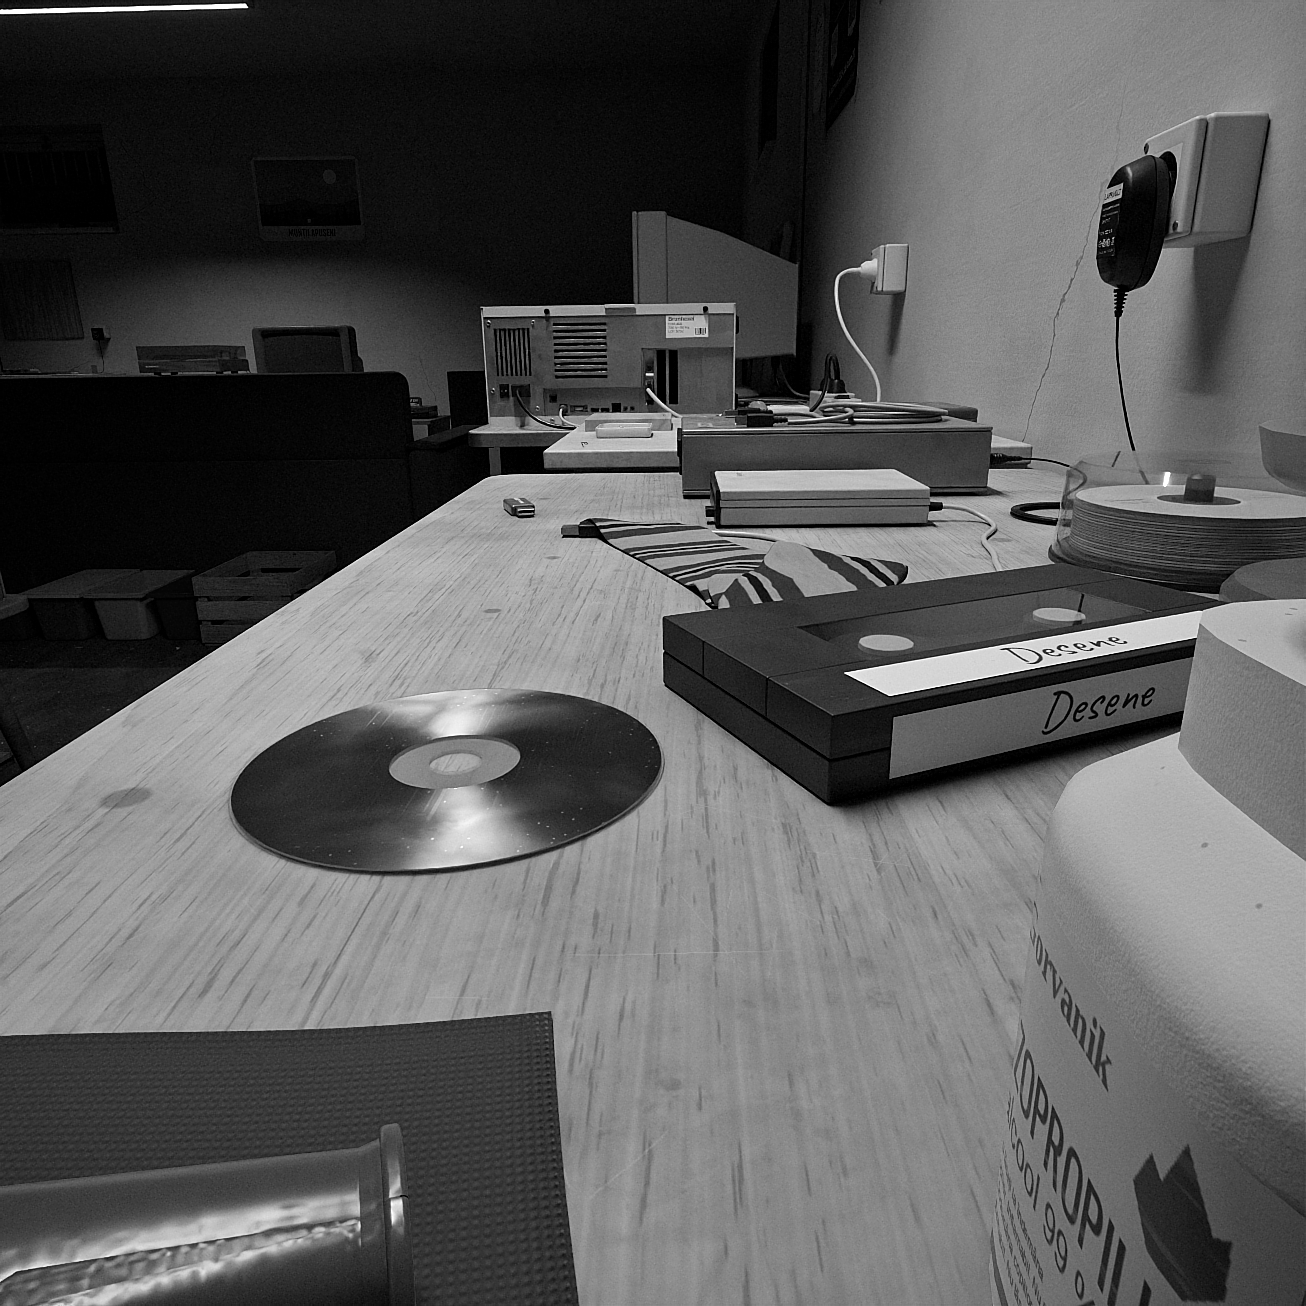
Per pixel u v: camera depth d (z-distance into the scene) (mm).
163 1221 86
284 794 245
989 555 524
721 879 204
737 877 205
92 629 2979
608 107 4892
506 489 816
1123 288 633
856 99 1891
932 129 1330
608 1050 154
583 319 1516
